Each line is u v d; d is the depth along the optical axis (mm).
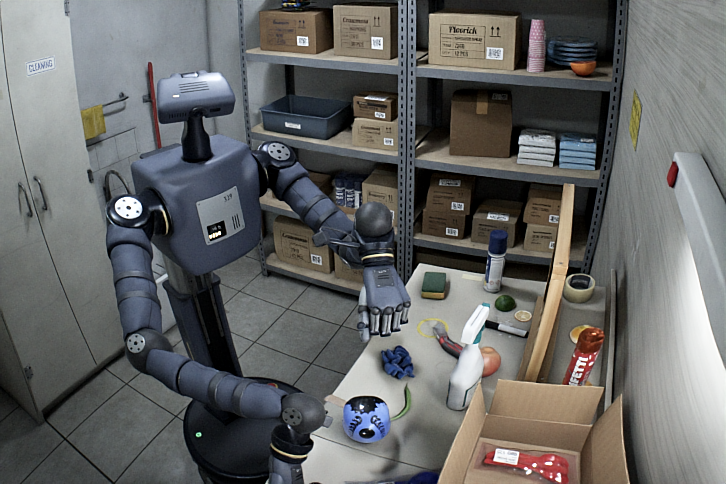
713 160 542
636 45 1464
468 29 2058
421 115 2620
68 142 1631
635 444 519
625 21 1814
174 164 1039
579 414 654
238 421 1305
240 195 1133
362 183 2386
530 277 2137
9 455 1256
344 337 2172
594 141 1997
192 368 609
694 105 687
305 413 536
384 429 720
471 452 627
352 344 2119
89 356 1566
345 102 2654
